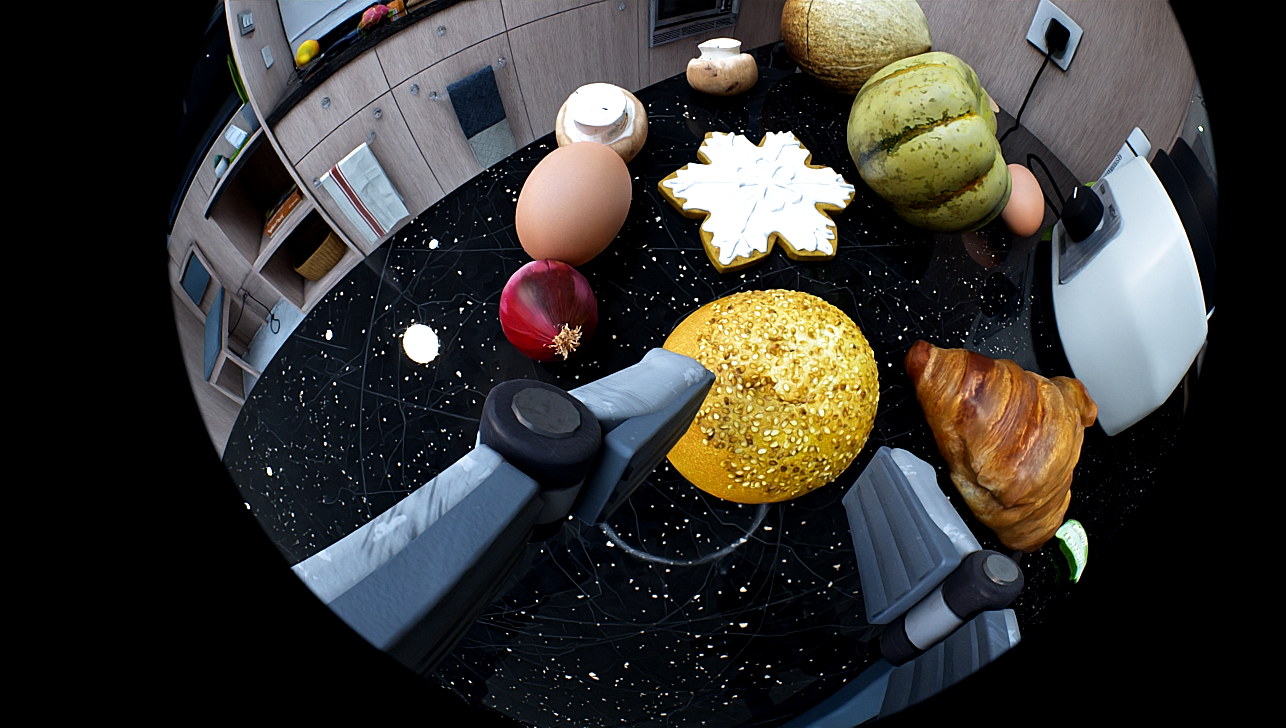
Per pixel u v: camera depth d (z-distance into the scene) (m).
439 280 0.121
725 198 0.152
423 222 0.139
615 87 0.150
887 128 0.121
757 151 0.175
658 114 0.204
